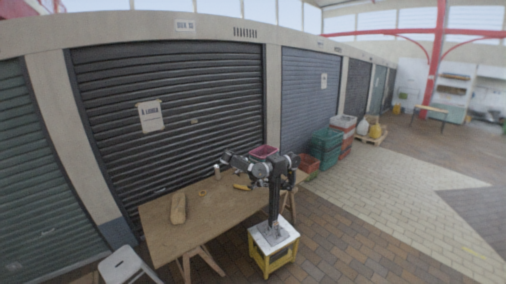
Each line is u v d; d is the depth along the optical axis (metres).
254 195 1.547
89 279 1.276
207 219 1.292
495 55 5.588
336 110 3.899
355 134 4.467
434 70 5.448
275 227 1.409
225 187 1.669
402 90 7.534
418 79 6.763
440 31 4.788
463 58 7.013
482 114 6.219
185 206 1.425
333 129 3.309
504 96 5.263
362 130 4.304
